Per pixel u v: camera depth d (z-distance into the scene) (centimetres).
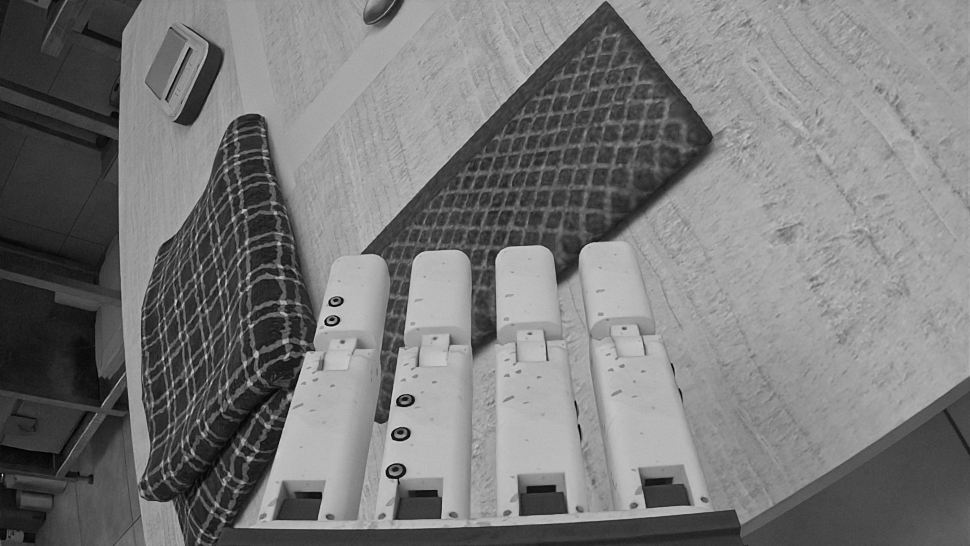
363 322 16.4
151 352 50.9
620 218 29.6
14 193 212.5
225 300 45.0
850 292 23.7
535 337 16.1
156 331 51.4
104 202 230.3
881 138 24.0
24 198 215.7
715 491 25.3
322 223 45.5
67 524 260.2
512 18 38.2
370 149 43.9
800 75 26.6
